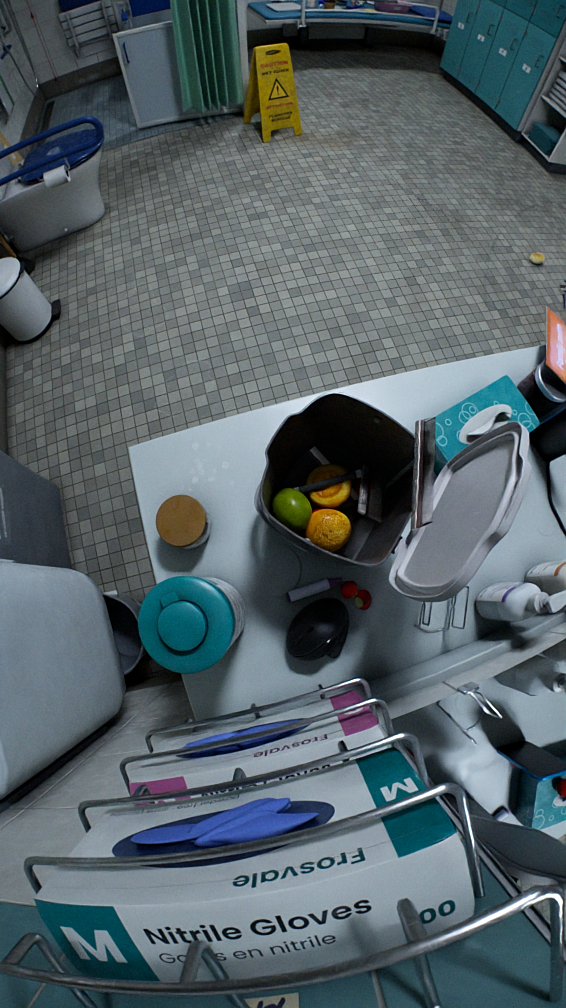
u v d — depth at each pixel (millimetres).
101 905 125
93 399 1585
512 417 649
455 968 98
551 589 570
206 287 1708
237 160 1938
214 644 445
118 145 2013
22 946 74
